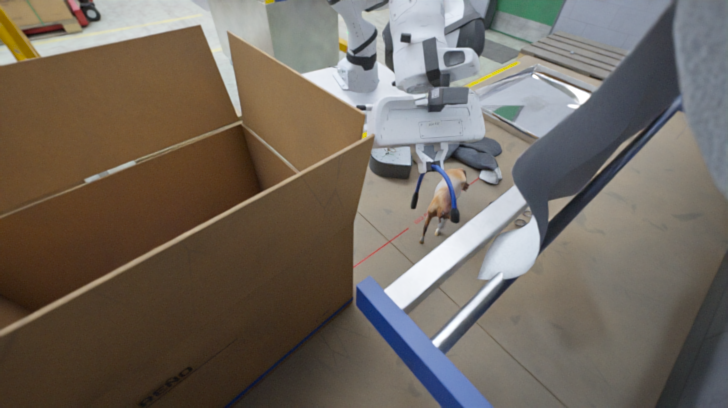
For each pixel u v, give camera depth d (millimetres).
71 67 384
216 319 317
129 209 494
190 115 489
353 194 335
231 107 526
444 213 554
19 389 188
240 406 471
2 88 355
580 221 741
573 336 557
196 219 593
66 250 464
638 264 664
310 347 531
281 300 389
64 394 222
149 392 308
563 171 284
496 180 804
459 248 302
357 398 482
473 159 851
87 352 208
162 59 440
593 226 732
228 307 312
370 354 526
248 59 431
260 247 272
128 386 282
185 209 564
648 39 133
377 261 650
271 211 244
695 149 949
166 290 221
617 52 3024
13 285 443
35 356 178
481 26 543
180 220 570
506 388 498
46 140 393
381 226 714
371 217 731
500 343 545
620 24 3057
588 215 755
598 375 515
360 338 543
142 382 292
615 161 409
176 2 4591
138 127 450
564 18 3374
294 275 376
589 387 503
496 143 930
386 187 801
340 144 354
